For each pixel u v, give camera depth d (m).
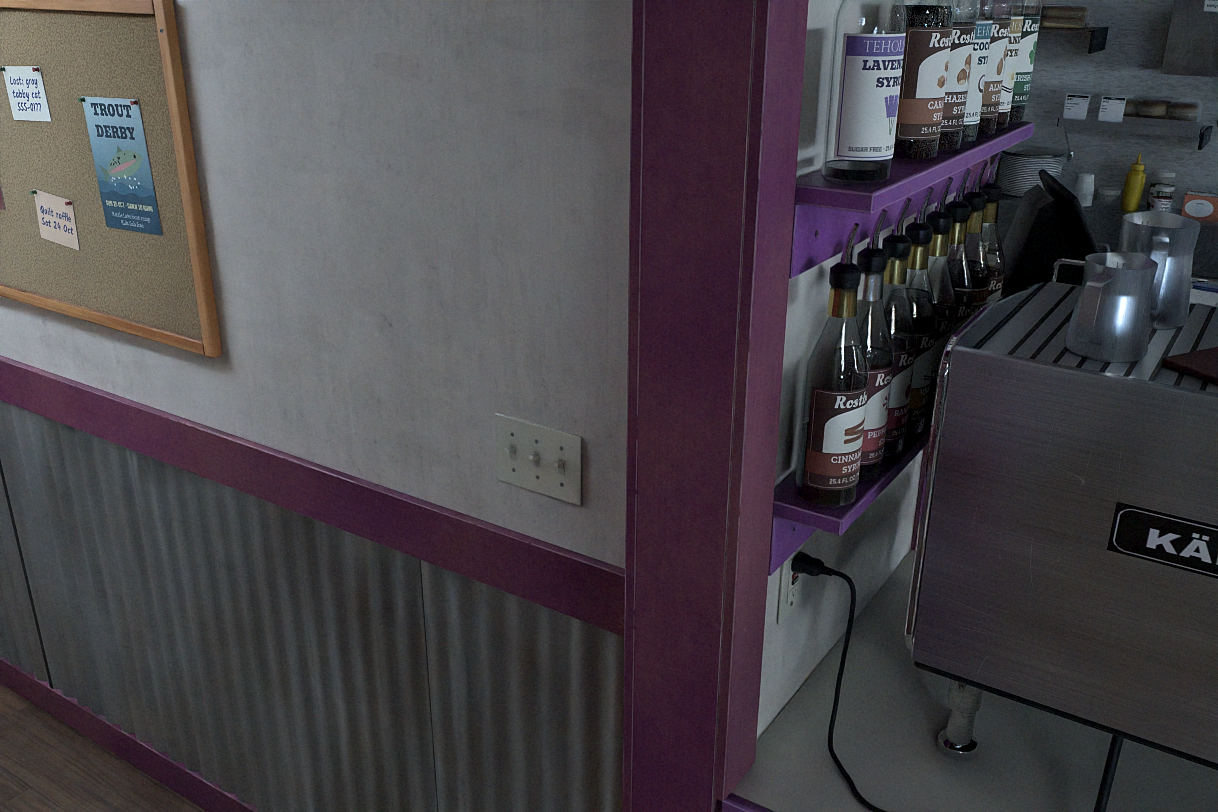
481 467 1.722
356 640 2.041
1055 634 1.263
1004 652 1.307
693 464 1.238
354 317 1.774
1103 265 1.309
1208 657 1.174
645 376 1.236
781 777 1.420
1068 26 3.909
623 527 1.596
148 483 2.295
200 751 2.529
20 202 2.202
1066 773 1.431
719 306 1.152
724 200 1.109
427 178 1.590
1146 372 1.243
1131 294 1.245
